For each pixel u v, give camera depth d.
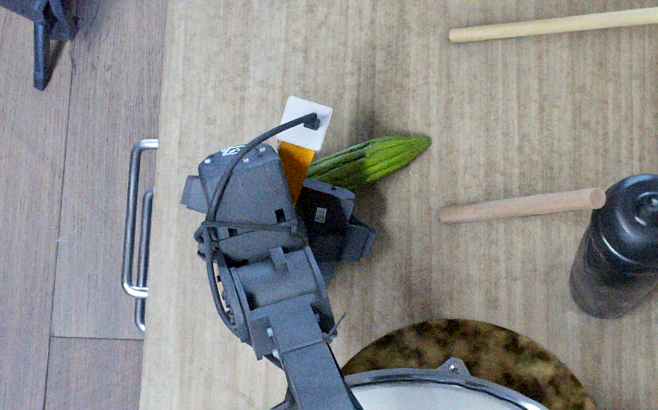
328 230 1.575
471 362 1.609
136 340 2.545
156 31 2.673
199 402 1.606
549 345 1.623
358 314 1.630
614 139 1.678
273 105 1.685
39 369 2.531
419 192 1.662
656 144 1.677
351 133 1.678
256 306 1.405
